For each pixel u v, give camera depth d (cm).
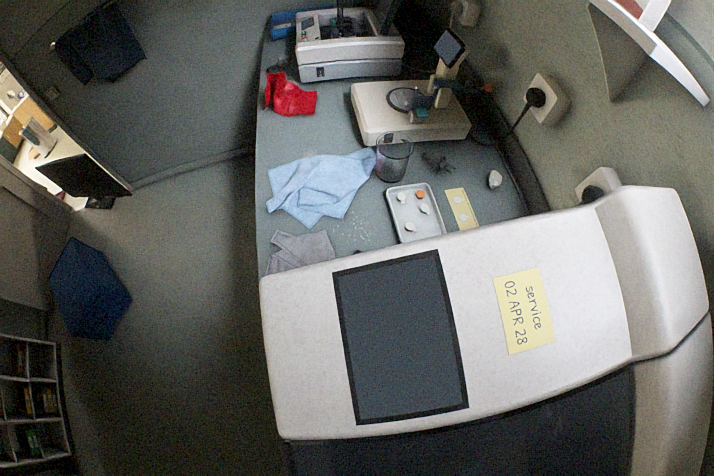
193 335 139.2
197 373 133.4
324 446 21.5
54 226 144.2
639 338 13.9
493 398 17.2
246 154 170.3
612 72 20.9
